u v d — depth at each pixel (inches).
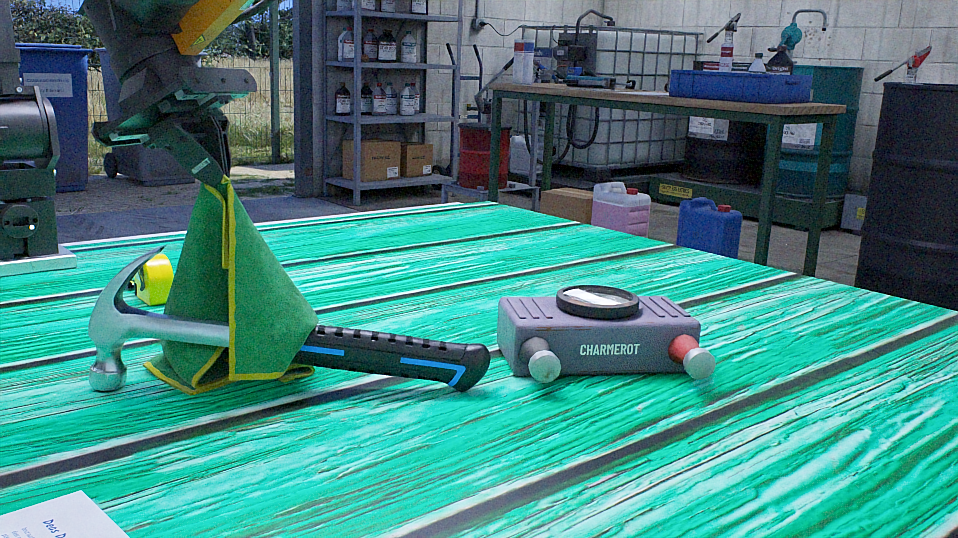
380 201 245.05
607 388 28.86
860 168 243.09
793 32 235.75
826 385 29.90
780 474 23.30
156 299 35.67
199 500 20.84
